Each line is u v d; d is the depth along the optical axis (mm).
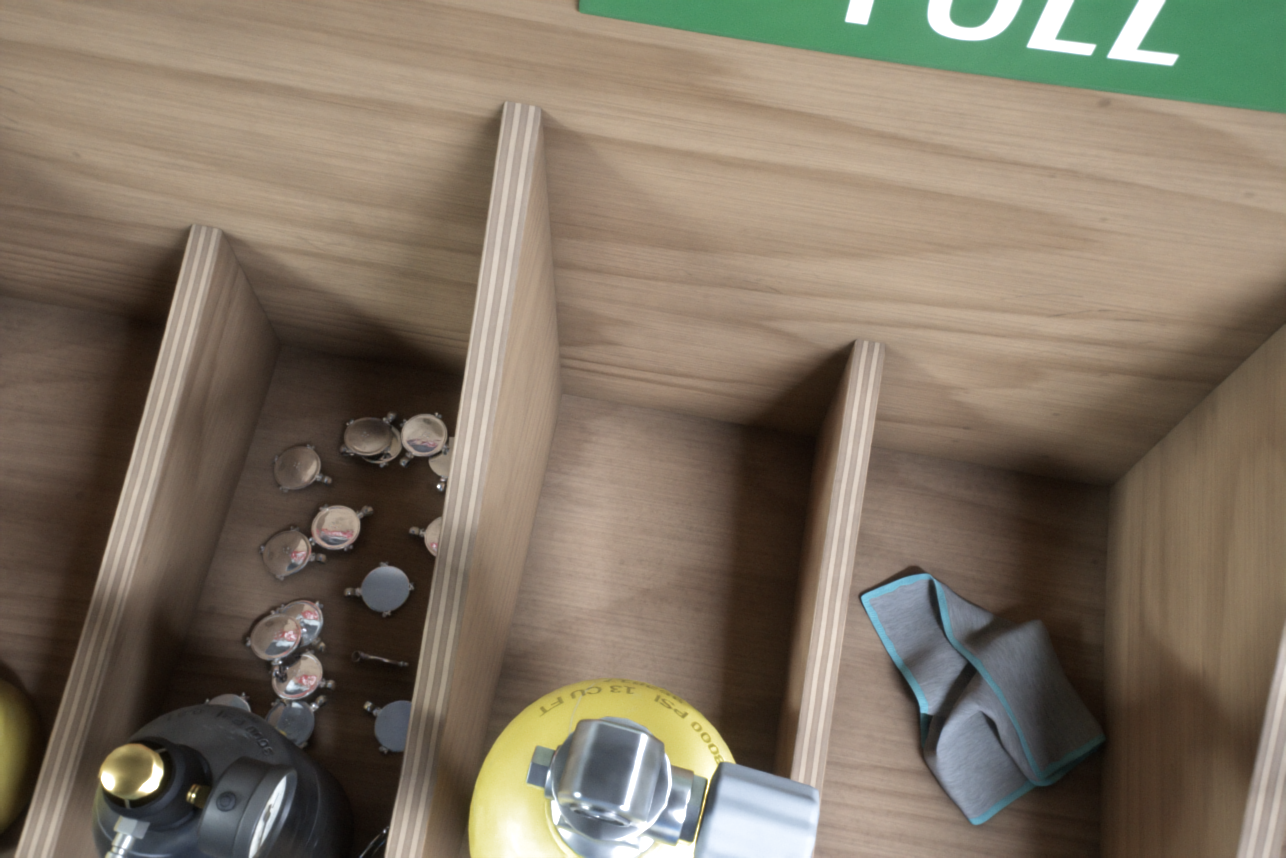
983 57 531
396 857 653
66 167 749
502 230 623
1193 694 706
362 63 611
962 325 731
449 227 730
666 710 527
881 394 825
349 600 852
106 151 725
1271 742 626
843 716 832
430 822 660
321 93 638
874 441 892
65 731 726
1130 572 827
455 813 745
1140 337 712
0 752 750
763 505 884
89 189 767
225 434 840
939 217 641
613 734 412
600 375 872
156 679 805
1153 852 727
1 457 883
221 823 559
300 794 652
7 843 794
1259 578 652
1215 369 730
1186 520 753
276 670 822
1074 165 589
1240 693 652
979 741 815
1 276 897
